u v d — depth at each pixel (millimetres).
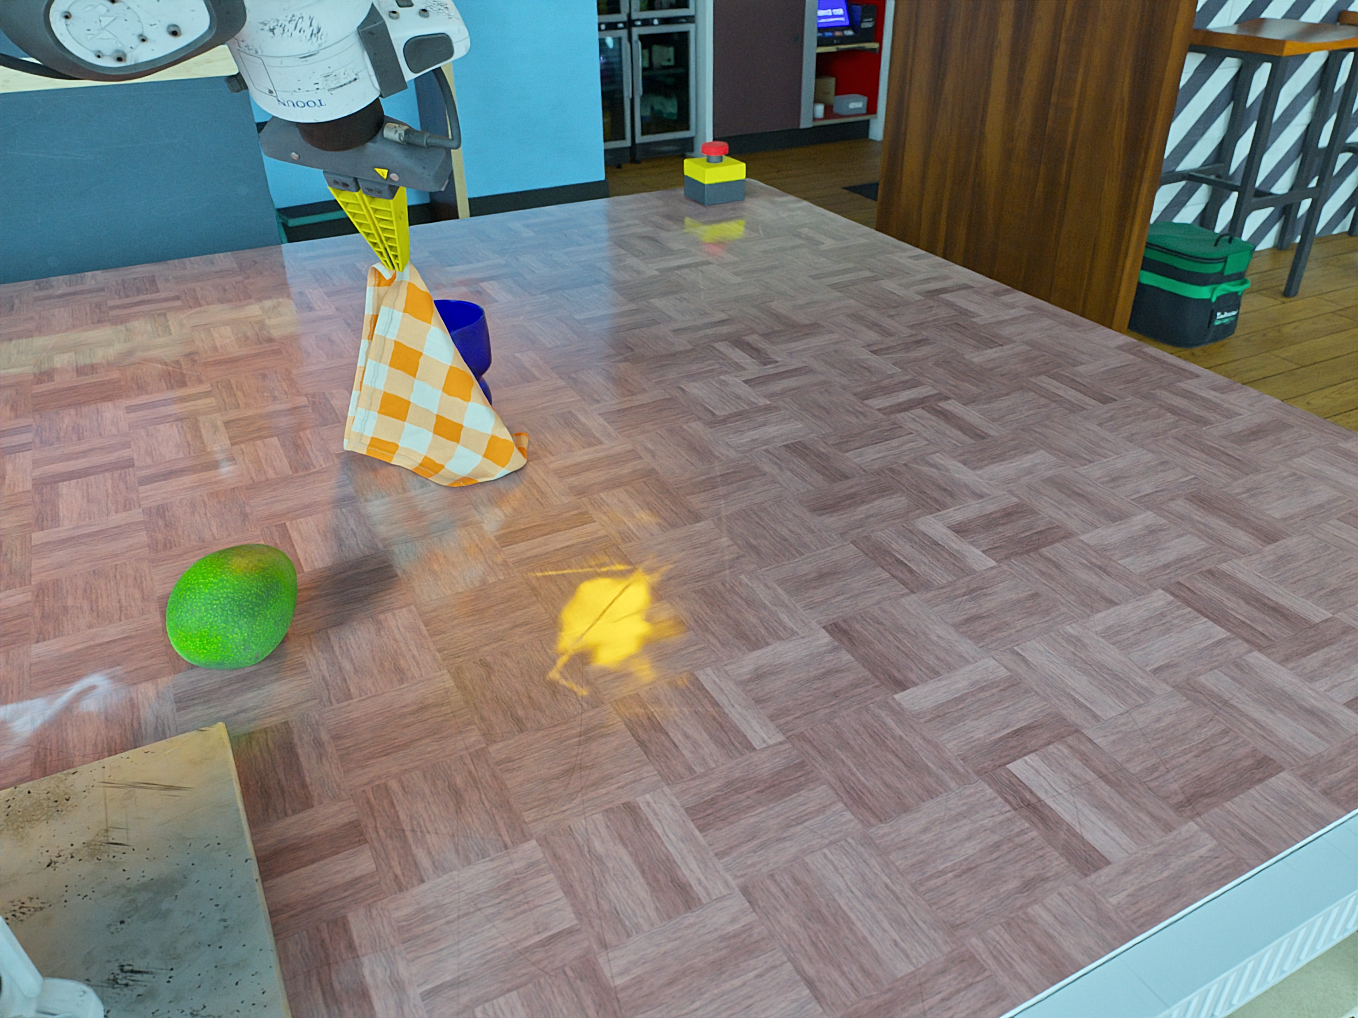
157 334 1130
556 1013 454
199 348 1096
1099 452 889
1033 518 799
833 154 4904
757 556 756
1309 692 628
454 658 660
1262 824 541
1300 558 750
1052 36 2863
